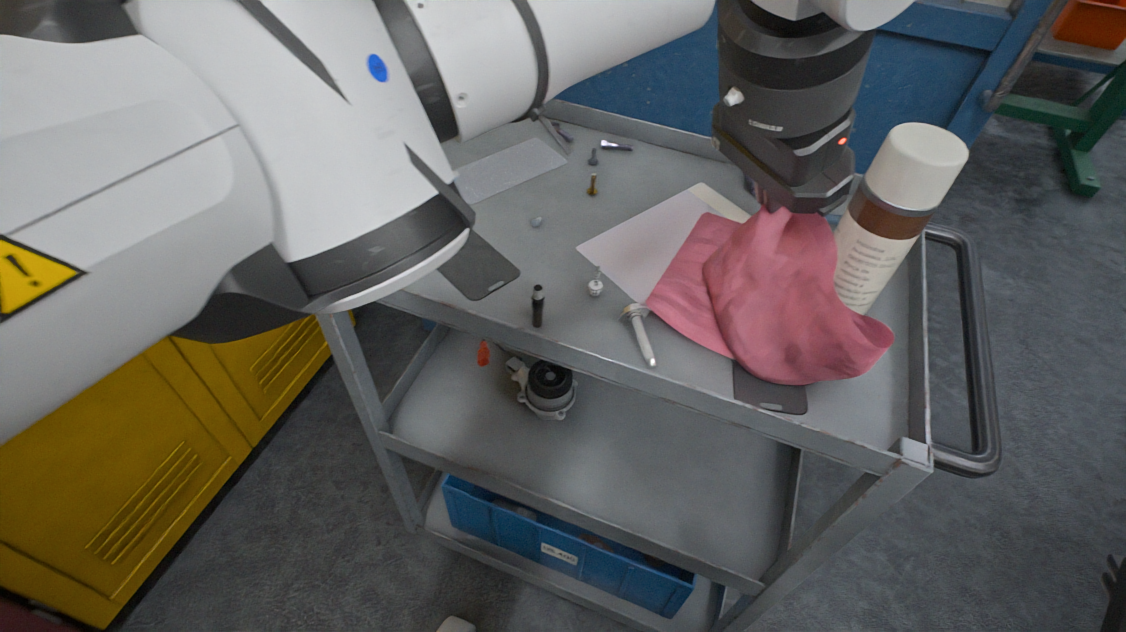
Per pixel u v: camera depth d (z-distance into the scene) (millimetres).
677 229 692
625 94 927
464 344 1031
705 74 858
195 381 1102
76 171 135
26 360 126
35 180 128
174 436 1103
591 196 727
